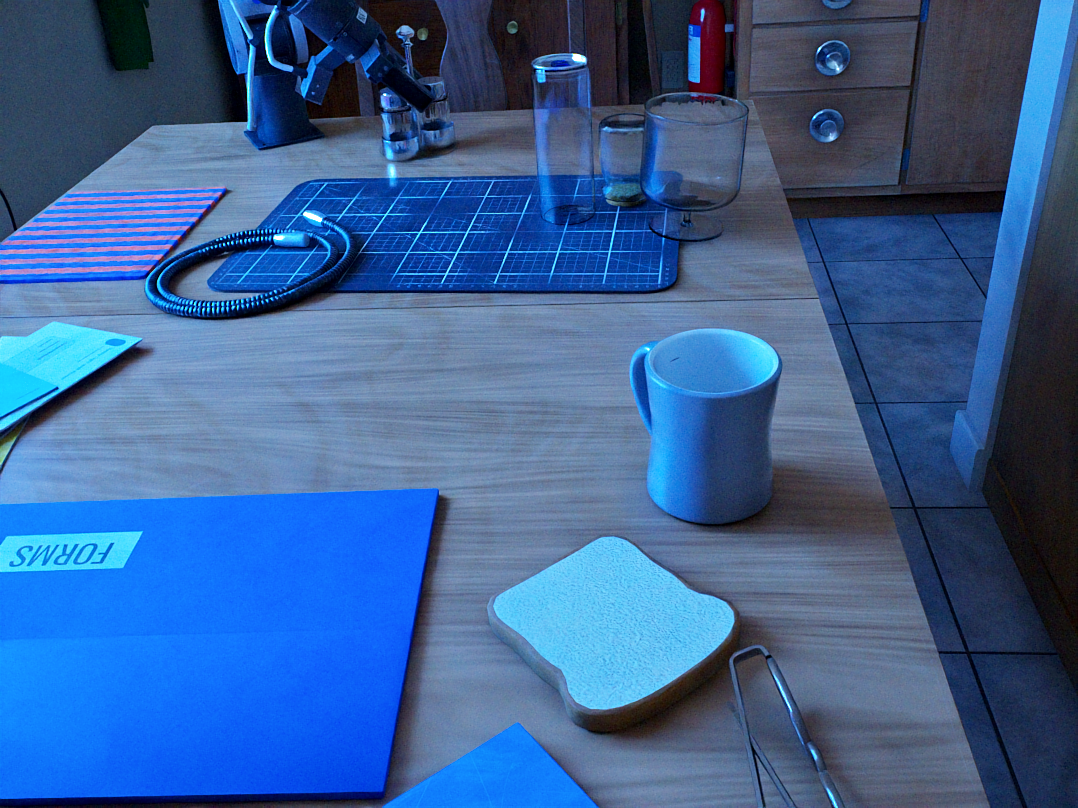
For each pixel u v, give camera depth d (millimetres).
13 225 1835
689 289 908
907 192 2792
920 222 2849
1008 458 1701
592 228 1033
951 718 495
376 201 1140
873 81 2632
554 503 659
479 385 792
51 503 688
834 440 698
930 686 513
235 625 576
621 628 543
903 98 2649
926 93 2638
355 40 1174
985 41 2559
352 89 2929
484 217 1078
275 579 607
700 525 631
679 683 509
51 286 1008
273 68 1307
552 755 492
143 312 943
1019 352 1644
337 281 966
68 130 2206
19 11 2038
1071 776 1322
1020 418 1644
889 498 1829
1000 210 2869
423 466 704
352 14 1167
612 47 2810
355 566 612
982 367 1784
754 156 1191
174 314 935
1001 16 2525
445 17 1654
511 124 1360
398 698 521
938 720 495
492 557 619
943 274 2568
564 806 456
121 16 2325
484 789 467
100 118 2338
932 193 2859
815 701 509
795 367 783
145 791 483
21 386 816
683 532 626
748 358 637
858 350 2279
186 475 714
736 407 582
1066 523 1469
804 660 533
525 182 1160
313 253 1027
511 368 811
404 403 776
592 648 532
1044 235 1535
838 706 506
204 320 921
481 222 1067
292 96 1328
